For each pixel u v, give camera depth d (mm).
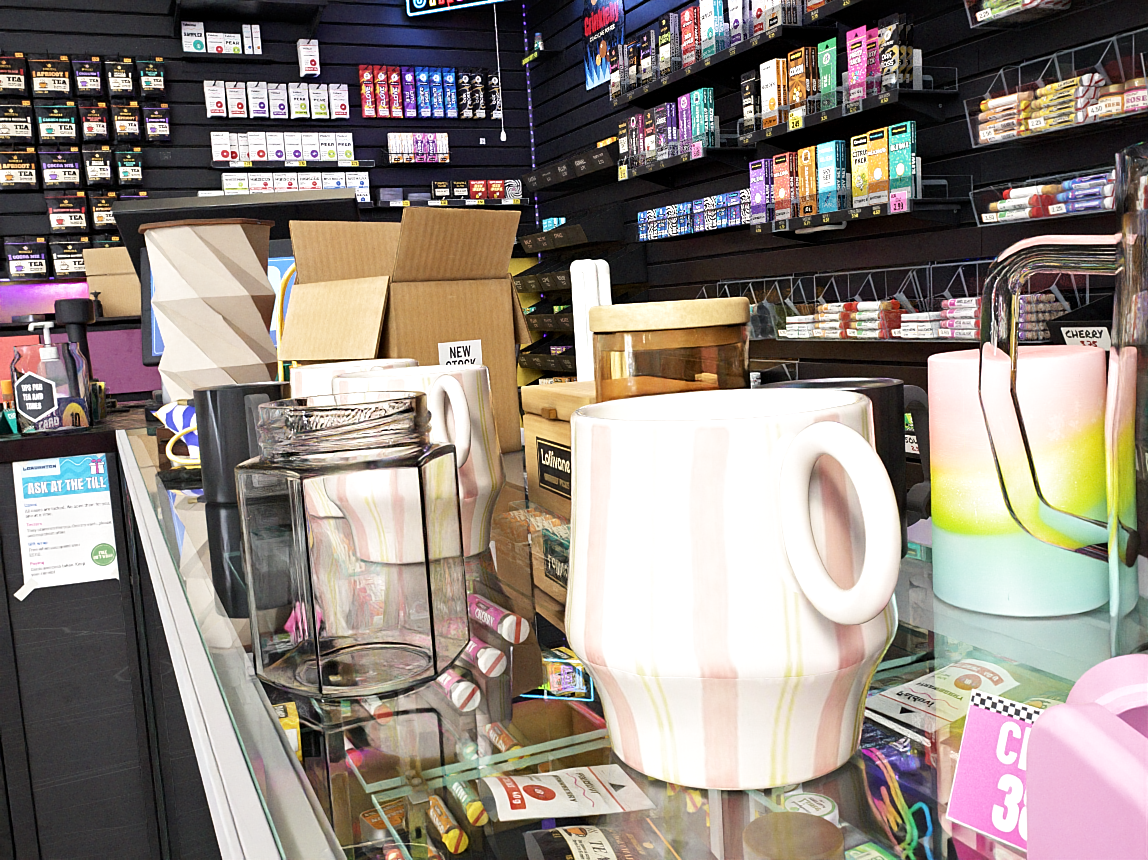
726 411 347
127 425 1515
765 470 268
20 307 3743
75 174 3705
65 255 3712
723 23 2850
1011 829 251
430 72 4205
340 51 4094
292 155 3973
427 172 4269
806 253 2845
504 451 974
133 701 1497
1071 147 2059
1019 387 405
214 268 1239
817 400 329
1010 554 415
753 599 269
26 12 3660
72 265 3721
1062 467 407
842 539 277
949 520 432
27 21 3663
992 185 2266
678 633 272
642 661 277
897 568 229
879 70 2352
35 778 1459
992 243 2262
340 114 4053
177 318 1239
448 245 903
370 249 1018
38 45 3682
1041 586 413
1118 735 118
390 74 4146
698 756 285
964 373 417
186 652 435
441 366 624
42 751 1460
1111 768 114
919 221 2451
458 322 927
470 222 910
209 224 1221
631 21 3577
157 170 3867
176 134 3883
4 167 3623
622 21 3626
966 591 428
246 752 332
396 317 875
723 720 278
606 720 313
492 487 572
